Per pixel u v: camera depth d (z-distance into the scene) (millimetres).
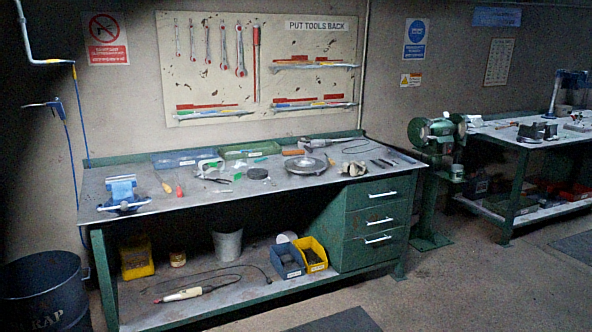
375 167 2416
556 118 3801
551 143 2993
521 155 2982
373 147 2814
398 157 2609
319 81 2816
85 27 2117
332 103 2839
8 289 2013
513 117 3818
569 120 3762
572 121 3723
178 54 2350
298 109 2816
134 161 2412
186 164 2372
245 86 2592
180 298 2234
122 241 2370
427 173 3098
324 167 2289
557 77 3709
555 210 3454
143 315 2129
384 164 2472
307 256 2629
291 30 2604
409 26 3010
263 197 2087
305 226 2909
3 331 1843
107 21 2152
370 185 2373
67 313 1914
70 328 1939
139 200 1860
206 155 2512
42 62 2044
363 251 2529
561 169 4049
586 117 3888
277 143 2798
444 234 3385
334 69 2837
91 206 1841
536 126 2941
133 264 2387
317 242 2644
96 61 2190
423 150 3031
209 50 2406
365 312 2439
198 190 2038
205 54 2418
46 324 1847
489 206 3410
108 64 2220
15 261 2031
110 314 1921
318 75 2797
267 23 2521
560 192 3689
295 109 2806
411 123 2960
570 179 3980
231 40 2458
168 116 2442
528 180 4126
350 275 2562
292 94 2758
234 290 2342
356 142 2926
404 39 3029
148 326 2053
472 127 3396
